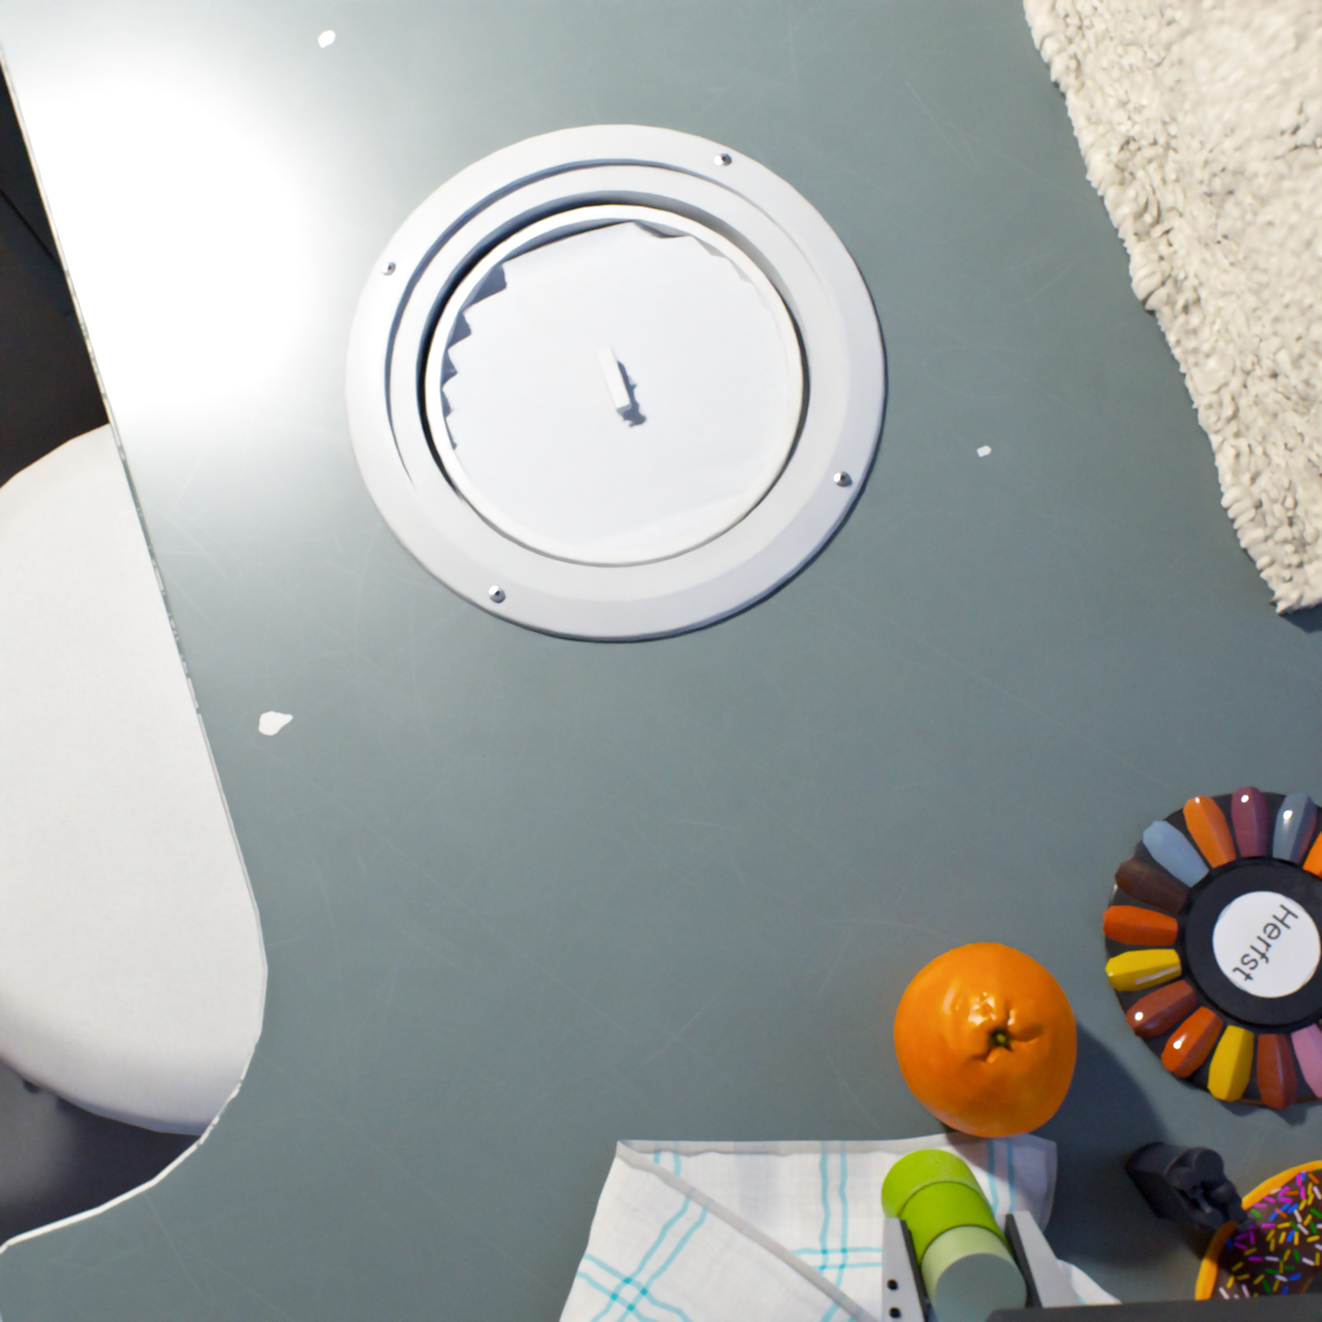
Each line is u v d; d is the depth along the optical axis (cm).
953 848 67.9
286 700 69.5
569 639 69.8
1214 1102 66.0
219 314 72.7
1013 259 72.4
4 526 96.6
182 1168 66.2
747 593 69.6
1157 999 66.2
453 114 74.1
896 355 71.7
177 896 92.2
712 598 69.5
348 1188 66.0
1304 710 68.7
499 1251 65.4
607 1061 66.7
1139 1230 65.1
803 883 67.8
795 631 69.7
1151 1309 31.0
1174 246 71.6
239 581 70.5
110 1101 92.0
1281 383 68.5
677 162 72.9
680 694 69.3
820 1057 66.5
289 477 71.3
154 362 72.3
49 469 98.0
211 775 93.3
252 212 73.5
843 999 66.9
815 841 68.1
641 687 69.4
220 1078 90.9
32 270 120.2
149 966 91.6
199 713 69.6
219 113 74.3
